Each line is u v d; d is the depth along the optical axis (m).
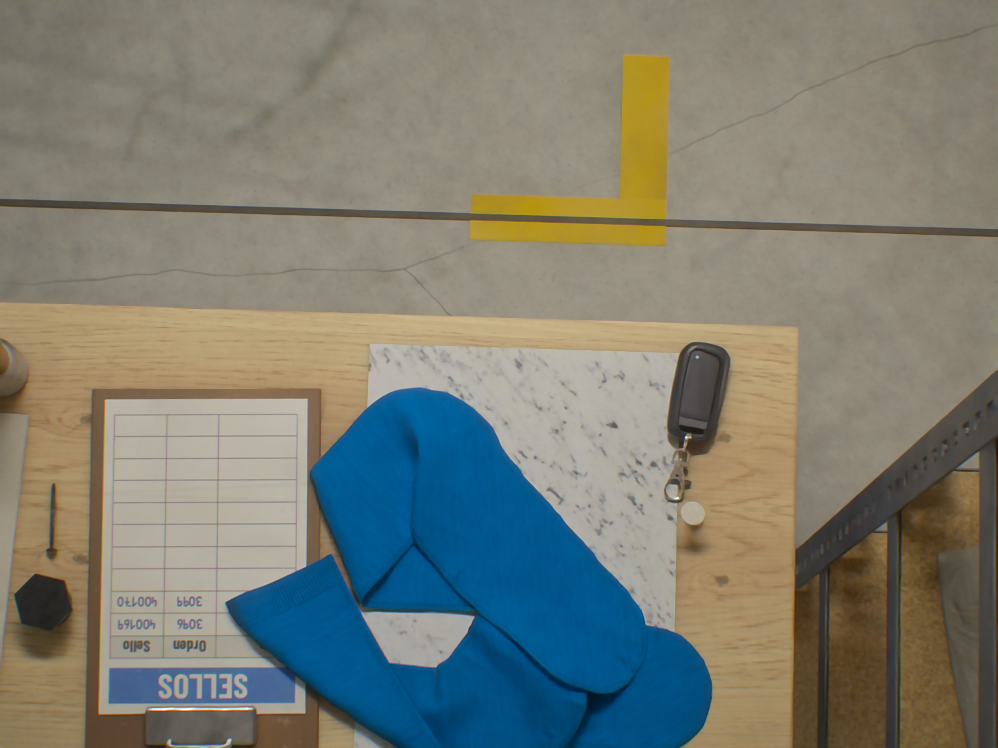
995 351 2.748
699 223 2.767
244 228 2.766
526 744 1.837
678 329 1.887
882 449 2.731
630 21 2.802
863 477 2.727
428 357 1.882
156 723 1.827
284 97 2.788
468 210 2.770
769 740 1.842
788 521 1.866
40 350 1.883
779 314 2.753
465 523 1.858
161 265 2.760
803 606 2.586
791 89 2.791
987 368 2.745
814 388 2.741
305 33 2.799
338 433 1.875
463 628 1.852
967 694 1.790
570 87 2.791
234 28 2.800
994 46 2.799
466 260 2.761
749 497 1.868
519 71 2.793
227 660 1.844
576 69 2.794
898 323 2.752
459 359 1.881
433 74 2.792
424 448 1.851
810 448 2.731
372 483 1.862
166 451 1.867
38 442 1.873
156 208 2.768
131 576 1.853
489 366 1.881
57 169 2.775
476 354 1.882
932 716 1.795
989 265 2.762
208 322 1.887
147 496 1.862
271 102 2.787
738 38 2.799
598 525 1.863
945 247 2.765
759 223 2.767
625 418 1.875
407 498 1.861
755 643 1.852
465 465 1.865
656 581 1.857
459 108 2.787
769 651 1.851
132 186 2.773
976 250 2.764
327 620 1.847
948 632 1.799
